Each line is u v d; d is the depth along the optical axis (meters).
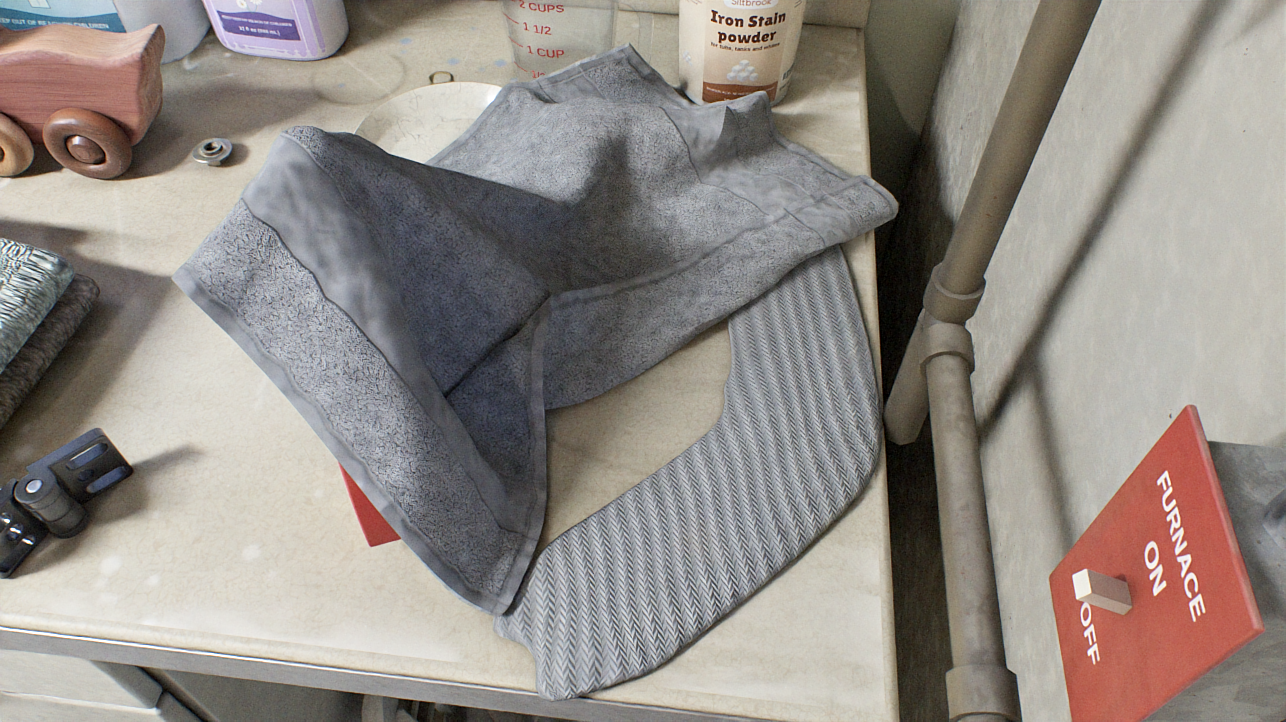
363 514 0.464
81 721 0.678
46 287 0.544
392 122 0.706
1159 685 0.266
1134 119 0.429
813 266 0.622
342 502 0.517
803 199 0.650
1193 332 0.358
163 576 0.488
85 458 0.500
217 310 0.419
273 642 0.467
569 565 0.486
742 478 0.519
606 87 0.724
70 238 0.643
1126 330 0.416
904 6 0.813
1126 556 0.293
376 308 0.436
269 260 0.420
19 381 0.541
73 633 0.473
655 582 0.479
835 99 0.752
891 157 0.941
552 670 0.453
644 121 0.653
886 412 0.549
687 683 0.456
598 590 0.476
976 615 0.375
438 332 0.517
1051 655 0.463
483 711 1.214
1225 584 0.238
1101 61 0.474
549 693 0.448
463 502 0.466
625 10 0.826
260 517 0.510
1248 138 0.334
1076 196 0.490
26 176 0.683
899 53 0.849
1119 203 0.436
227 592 0.483
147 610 0.477
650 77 0.717
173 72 0.764
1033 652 0.487
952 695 0.361
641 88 0.727
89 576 0.488
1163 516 0.273
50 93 0.642
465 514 0.467
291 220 0.422
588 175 0.626
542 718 1.159
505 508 0.501
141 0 0.723
